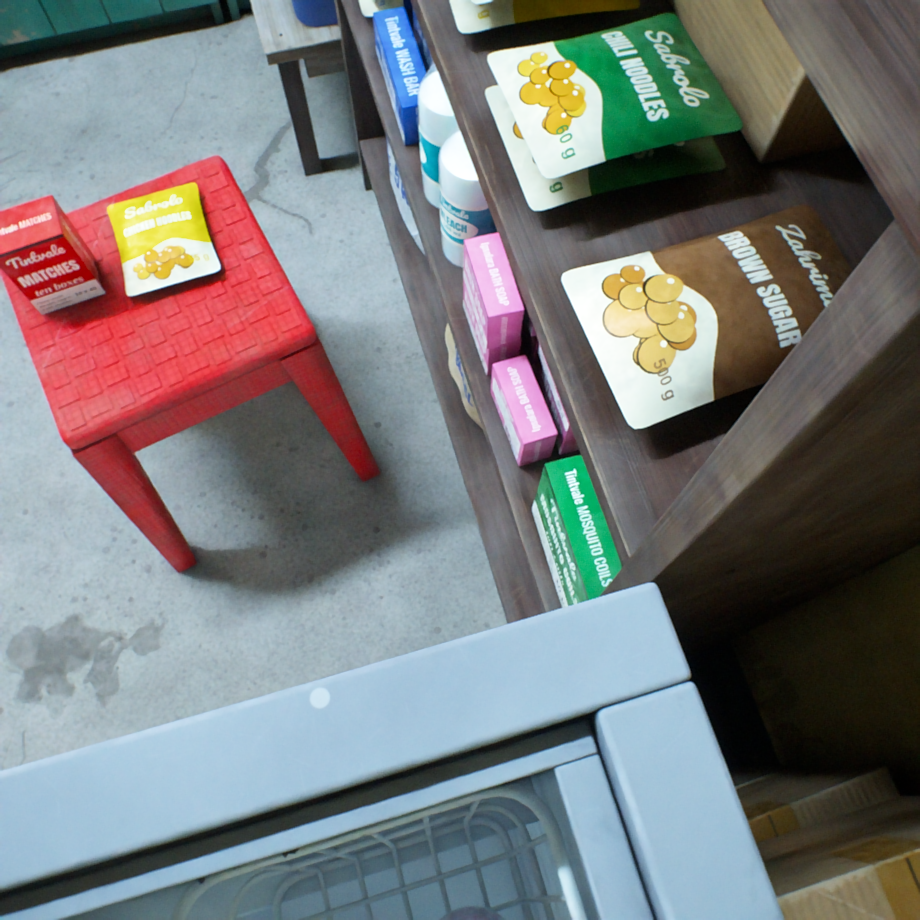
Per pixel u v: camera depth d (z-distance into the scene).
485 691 0.356
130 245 0.904
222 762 0.343
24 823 0.333
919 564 0.633
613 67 0.491
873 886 0.487
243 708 0.352
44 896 0.337
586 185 0.503
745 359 0.436
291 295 0.914
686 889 0.327
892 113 0.150
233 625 1.196
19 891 0.349
